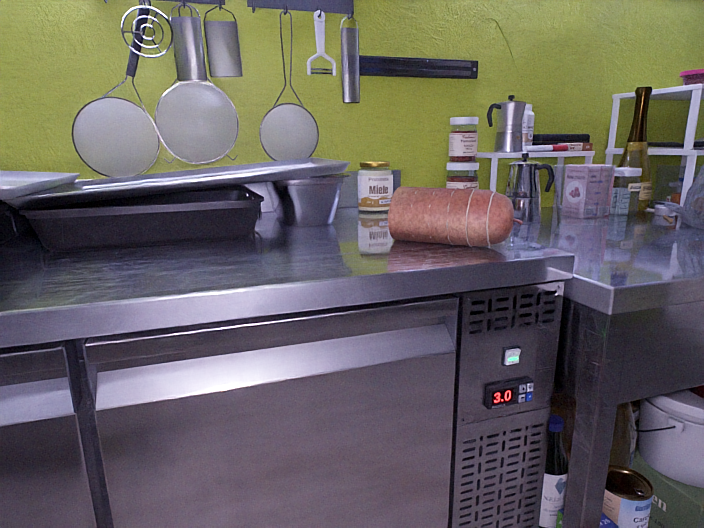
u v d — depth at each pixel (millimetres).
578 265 738
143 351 525
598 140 1419
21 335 474
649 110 1452
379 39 1147
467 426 697
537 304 749
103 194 711
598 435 690
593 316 667
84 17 954
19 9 919
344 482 652
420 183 1270
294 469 622
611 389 676
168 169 1069
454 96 1242
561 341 736
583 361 692
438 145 1261
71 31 953
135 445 547
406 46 1172
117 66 992
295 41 1089
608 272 697
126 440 543
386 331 652
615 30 1347
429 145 1253
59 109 978
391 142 1218
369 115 1183
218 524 606
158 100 1030
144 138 1009
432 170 1272
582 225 1087
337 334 630
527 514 782
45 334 481
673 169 1538
